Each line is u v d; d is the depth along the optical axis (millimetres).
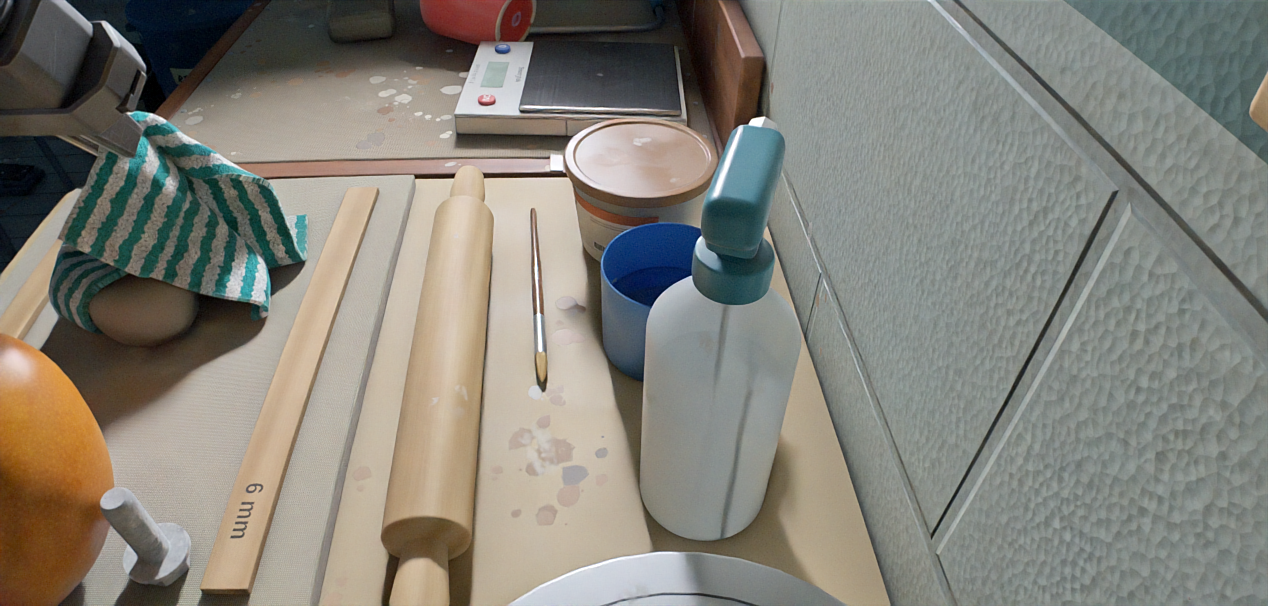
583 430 451
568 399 469
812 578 386
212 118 714
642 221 526
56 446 294
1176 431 187
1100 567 217
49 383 304
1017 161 260
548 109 693
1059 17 231
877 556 402
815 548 400
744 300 306
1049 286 244
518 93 722
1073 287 231
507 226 602
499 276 555
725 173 276
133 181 421
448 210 542
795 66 536
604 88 728
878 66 384
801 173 528
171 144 444
